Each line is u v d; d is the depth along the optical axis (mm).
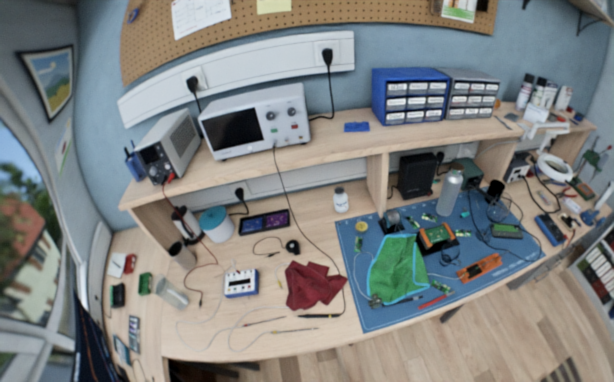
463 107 855
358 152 639
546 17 751
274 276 711
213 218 745
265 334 562
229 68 545
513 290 1428
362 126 720
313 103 781
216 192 811
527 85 880
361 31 657
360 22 634
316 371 1032
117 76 338
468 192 1019
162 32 367
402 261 763
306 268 739
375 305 644
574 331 1123
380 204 872
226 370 831
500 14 718
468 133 743
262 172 573
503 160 979
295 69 630
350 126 704
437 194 1049
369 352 1141
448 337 1211
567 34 837
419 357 1123
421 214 952
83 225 354
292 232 856
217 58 508
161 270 641
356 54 708
